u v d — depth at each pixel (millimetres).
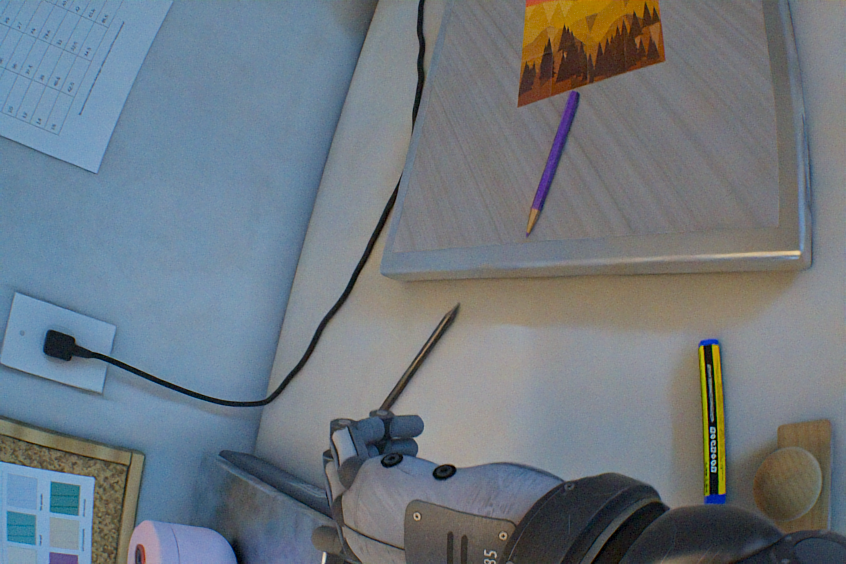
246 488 477
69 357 473
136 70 537
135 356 548
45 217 482
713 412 279
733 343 293
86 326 504
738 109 294
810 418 247
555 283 397
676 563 125
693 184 307
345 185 637
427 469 199
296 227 680
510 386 399
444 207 459
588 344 364
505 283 430
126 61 528
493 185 427
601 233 346
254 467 525
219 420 611
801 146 263
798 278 272
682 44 334
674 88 331
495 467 191
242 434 629
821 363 250
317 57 695
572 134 384
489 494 182
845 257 253
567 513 154
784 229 260
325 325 585
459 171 459
